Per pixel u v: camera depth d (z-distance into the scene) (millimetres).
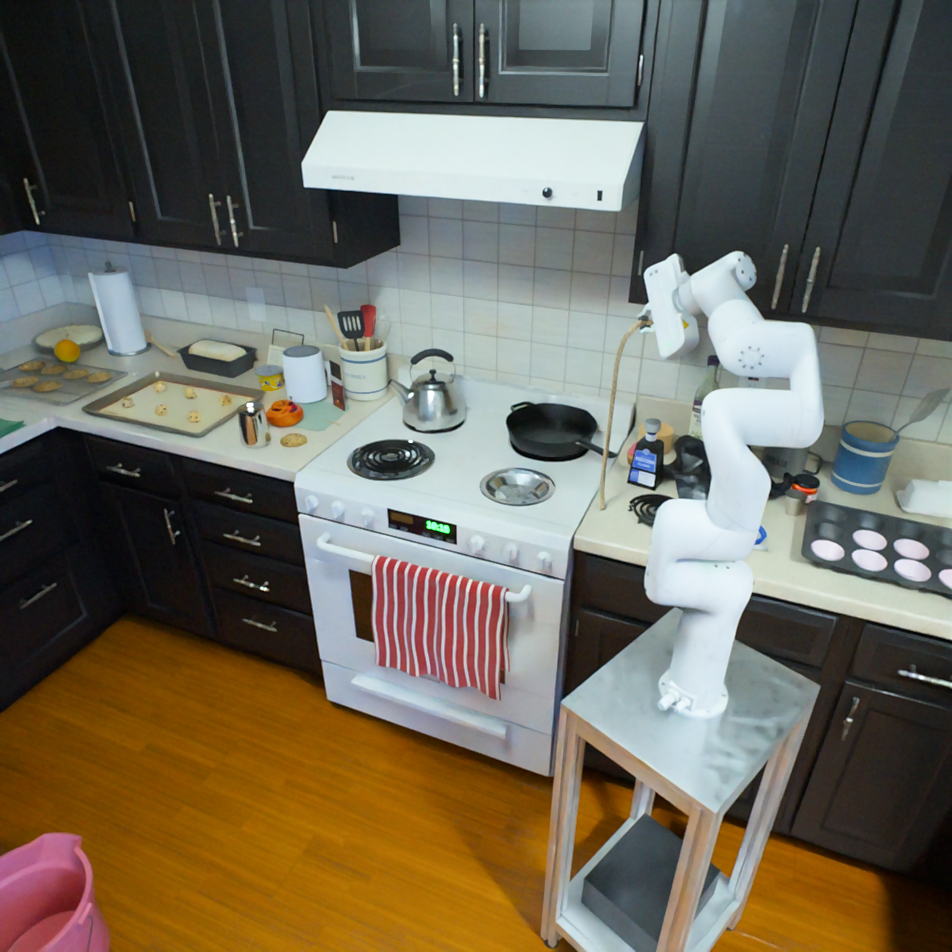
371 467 1940
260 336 2570
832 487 1882
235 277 2510
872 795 1739
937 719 1569
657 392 2112
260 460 1999
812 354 1085
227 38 1770
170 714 2412
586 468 1964
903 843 1770
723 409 1071
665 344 1509
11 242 2649
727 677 1417
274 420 2149
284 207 1930
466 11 1528
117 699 2467
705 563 1210
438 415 2111
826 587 1534
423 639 1934
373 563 1863
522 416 2152
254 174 1917
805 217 1467
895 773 1682
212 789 2169
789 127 1412
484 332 2237
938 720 1569
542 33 1494
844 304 1516
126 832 2051
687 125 1472
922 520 1752
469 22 1536
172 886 1920
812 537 1635
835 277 1505
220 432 2144
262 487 2056
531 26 1496
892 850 1801
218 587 2399
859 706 1630
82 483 2421
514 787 2177
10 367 2574
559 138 1534
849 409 1926
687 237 1577
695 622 1258
